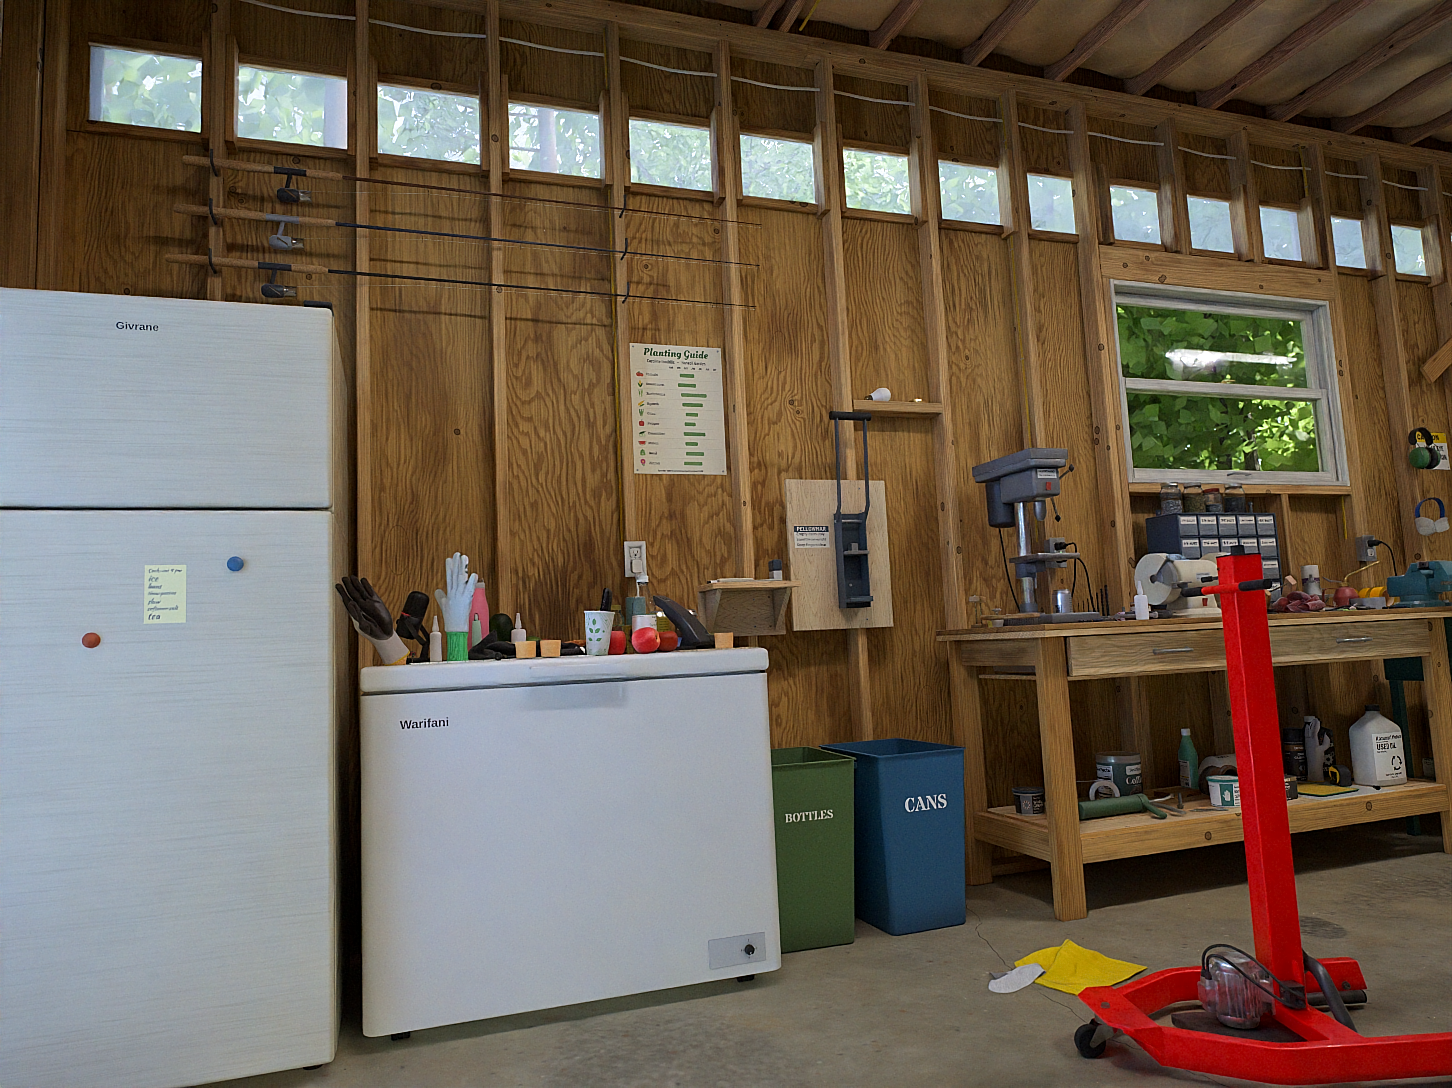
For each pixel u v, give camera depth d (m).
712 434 3.348
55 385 1.955
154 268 2.834
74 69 2.825
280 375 2.097
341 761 2.342
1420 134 4.524
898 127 3.753
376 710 2.182
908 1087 1.841
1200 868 3.384
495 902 2.217
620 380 3.172
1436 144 4.799
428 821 2.190
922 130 3.684
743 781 2.444
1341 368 4.269
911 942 2.718
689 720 2.417
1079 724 3.706
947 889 2.846
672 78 3.459
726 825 2.416
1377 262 4.467
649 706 2.388
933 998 2.289
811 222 3.577
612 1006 2.335
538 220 3.235
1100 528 3.846
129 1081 1.859
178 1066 1.888
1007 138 3.846
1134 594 3.753
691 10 3.515
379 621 2.242
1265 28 3.725
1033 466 3.195
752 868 2.425
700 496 3.309
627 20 3.329
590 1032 2.181
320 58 3.061
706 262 3.418
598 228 3.301
